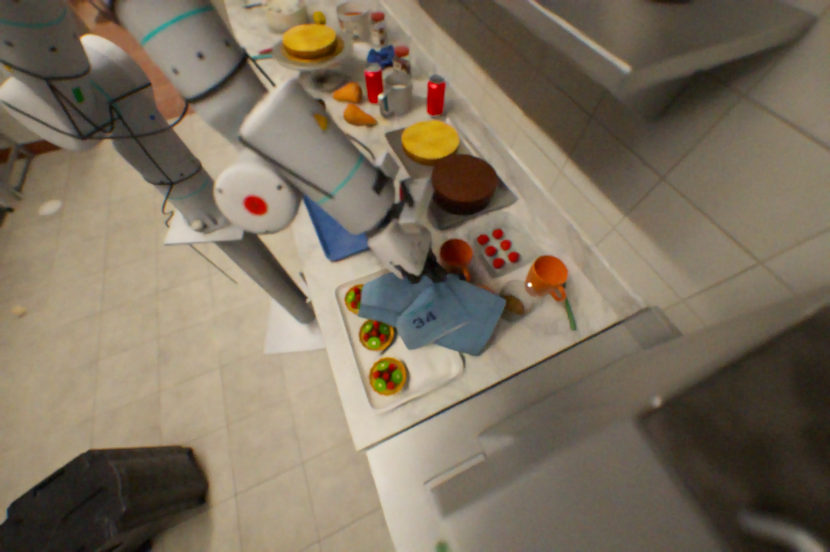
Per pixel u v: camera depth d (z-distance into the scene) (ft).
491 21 2.620
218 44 1.193
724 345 0.968
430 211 2.846
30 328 5.365
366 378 2.145
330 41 3.511
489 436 1.640
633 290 2.219
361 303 2.178
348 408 2.064
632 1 1.134
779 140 1.287
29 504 2.993
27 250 6.164
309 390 4.882
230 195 1.213
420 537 1.736
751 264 1.530
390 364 2.088
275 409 4.743
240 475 4.322
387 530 4.032
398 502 1.814
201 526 4.044
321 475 4.326
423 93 3.858
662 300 2.057
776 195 1.356
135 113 1.962
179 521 4.069
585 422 0.880
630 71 0.911
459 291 1.943
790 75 1.197
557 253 2.684
